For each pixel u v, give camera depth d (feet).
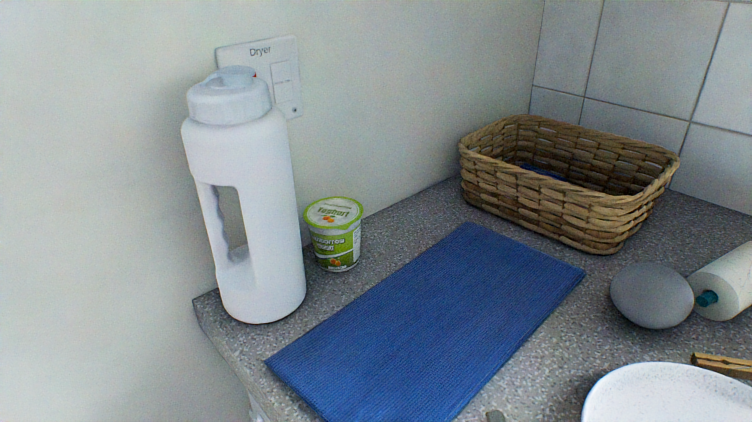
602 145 2.163
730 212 2.075
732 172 2.053
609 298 1.634
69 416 1.565
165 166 1.463
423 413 1.245
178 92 1.405
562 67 2.472
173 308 1.671
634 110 2.275
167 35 1.328
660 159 1.994
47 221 1.305
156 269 1.572
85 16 1.188
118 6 1.226
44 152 1.239
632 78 2.229
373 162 2.052
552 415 1.257
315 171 1.860
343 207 1.777
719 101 1.999
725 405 1.240
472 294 1.649
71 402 1.551
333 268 1.784
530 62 2.547
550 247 1.897
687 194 2.222
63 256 1.366
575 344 1.463
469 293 1.654
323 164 1.873
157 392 1.761
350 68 1.784
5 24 1.094
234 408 2.059
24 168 1.223
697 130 2.098
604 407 1.246
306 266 1.840
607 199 1.653
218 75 1.257
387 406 1.275
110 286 1.491
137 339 1.624
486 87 2.377
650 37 2.113
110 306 1.516
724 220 2.023
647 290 1.399
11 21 1.099
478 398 1.308
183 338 1.747
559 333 1.504
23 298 1.338
